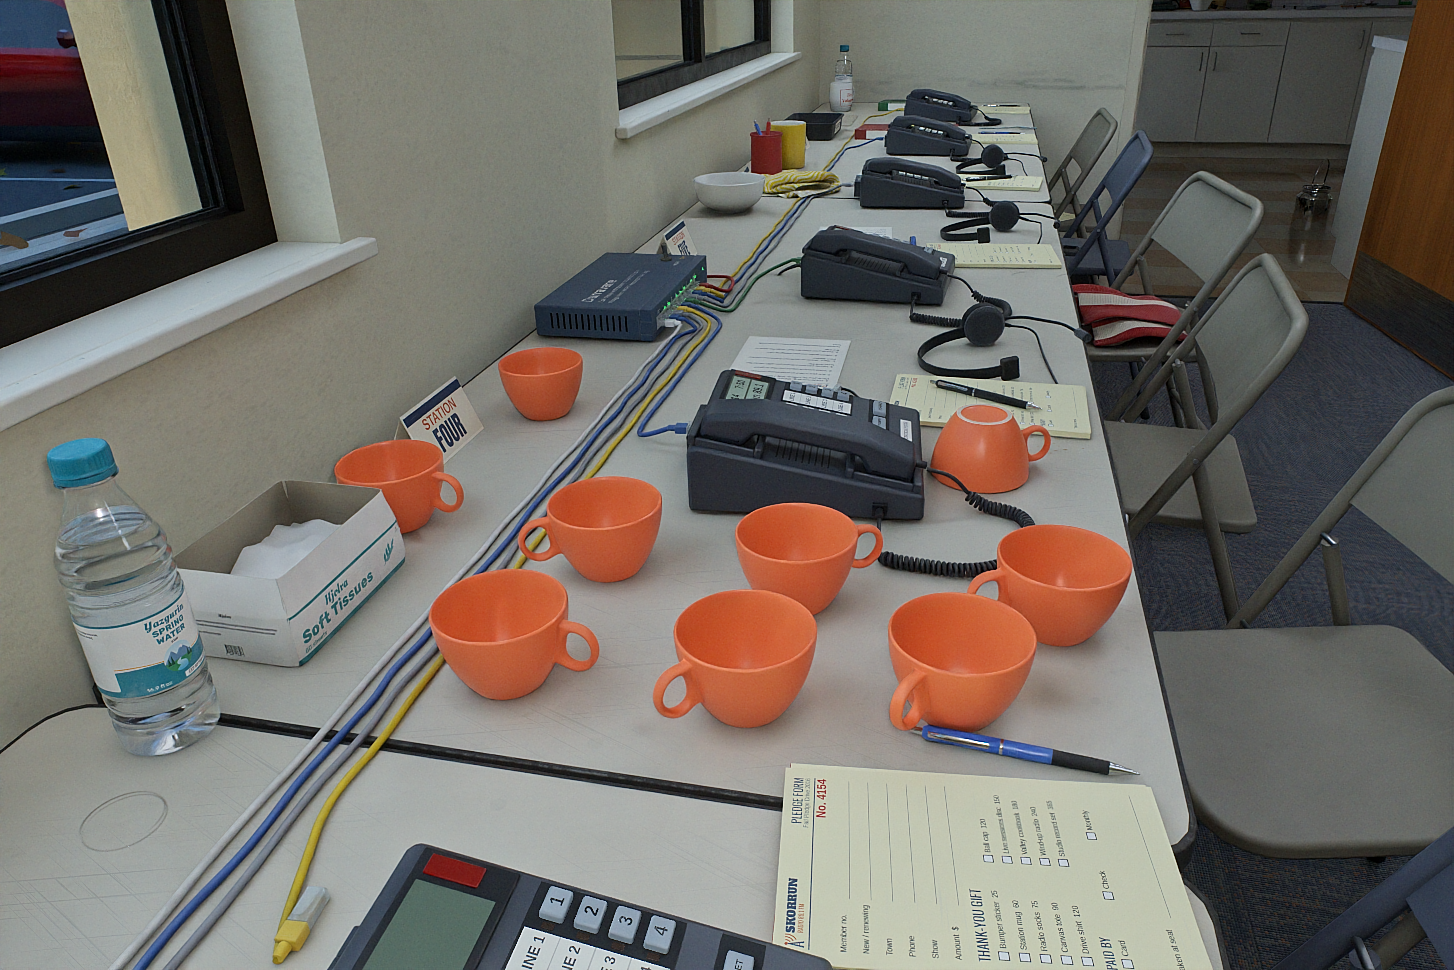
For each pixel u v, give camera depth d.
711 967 0.468
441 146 1.238
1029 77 3.793
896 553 0.876
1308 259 4.490
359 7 1.055
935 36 3.805
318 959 0.525
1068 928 0.521
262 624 0.736
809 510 0.827
